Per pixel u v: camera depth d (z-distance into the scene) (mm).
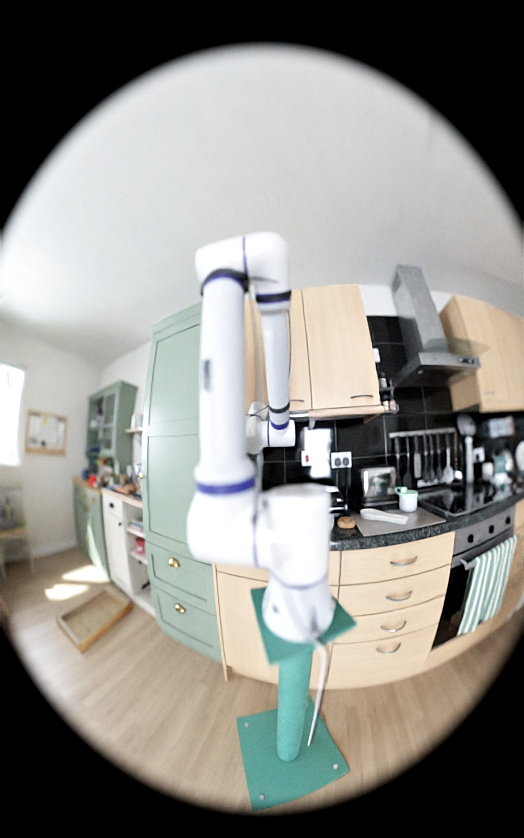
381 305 1175
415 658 402
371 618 519
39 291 604
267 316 470
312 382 957
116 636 687
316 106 236
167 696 461
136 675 501
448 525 457
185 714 397
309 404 950
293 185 613
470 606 313
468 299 670
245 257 362
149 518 964
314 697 526
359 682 468
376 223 715
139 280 1054
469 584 351
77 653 385
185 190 580
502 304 649
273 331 491
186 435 930
